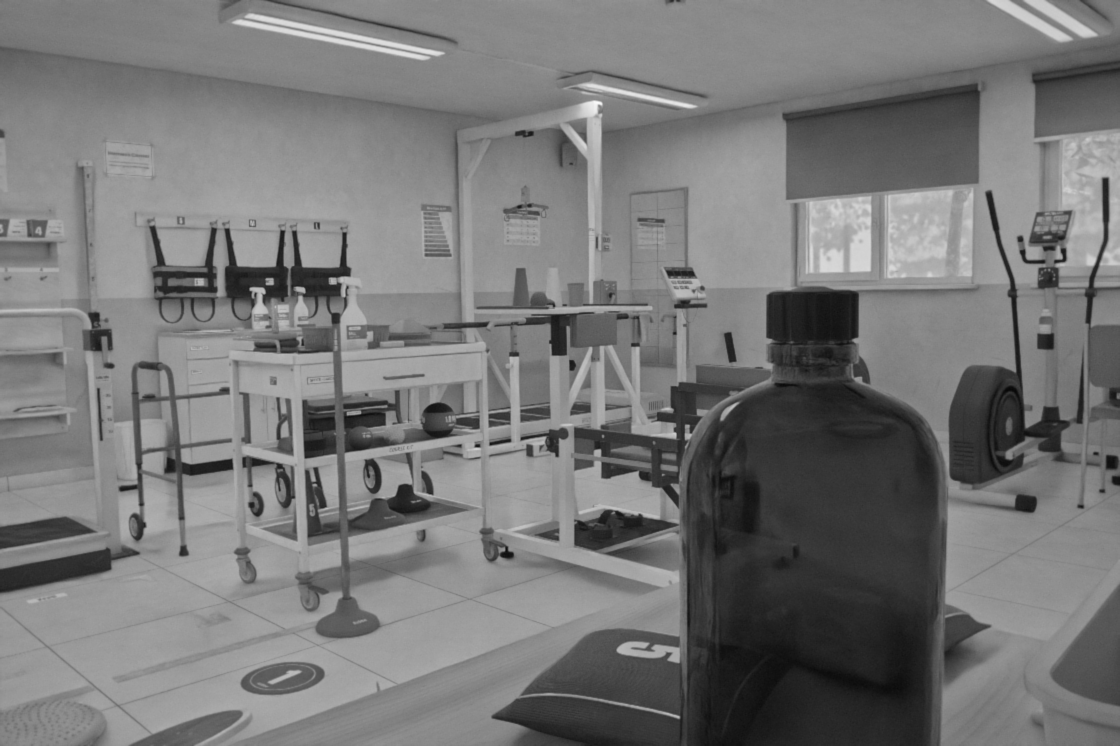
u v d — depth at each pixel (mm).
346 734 457
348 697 2486
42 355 5347
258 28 4684
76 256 5469
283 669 2671
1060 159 5823
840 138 6771
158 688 2552
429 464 5916
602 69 6018
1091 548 3750
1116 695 383
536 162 8037
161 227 5815
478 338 7559
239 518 3477
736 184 7446
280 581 3517
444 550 3917
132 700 2474
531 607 3187
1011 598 3172
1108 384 4333
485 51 5518
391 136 6986
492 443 6708
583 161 8443
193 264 5971
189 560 3813
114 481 3871
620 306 4025
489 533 3727
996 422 4572
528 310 3626
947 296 6315
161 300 5765
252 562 3775
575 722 437
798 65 5973
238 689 2543
